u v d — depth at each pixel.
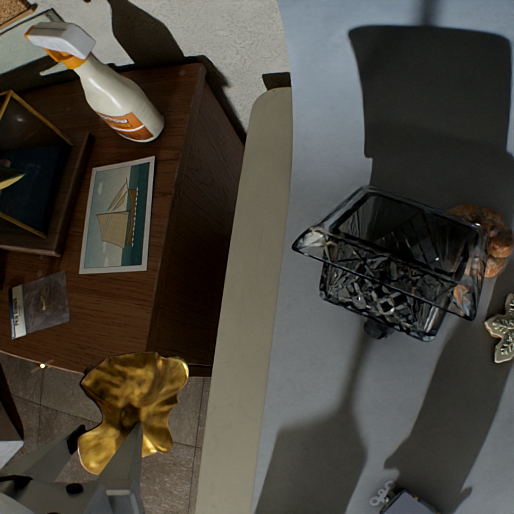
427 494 0.435
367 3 0.420
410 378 0.474
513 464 0.416
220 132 0.712
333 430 0.479
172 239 0.575
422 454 0.449
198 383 1.296
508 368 0.449
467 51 0.442
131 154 0.576
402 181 0.530
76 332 0.529
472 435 0.441
